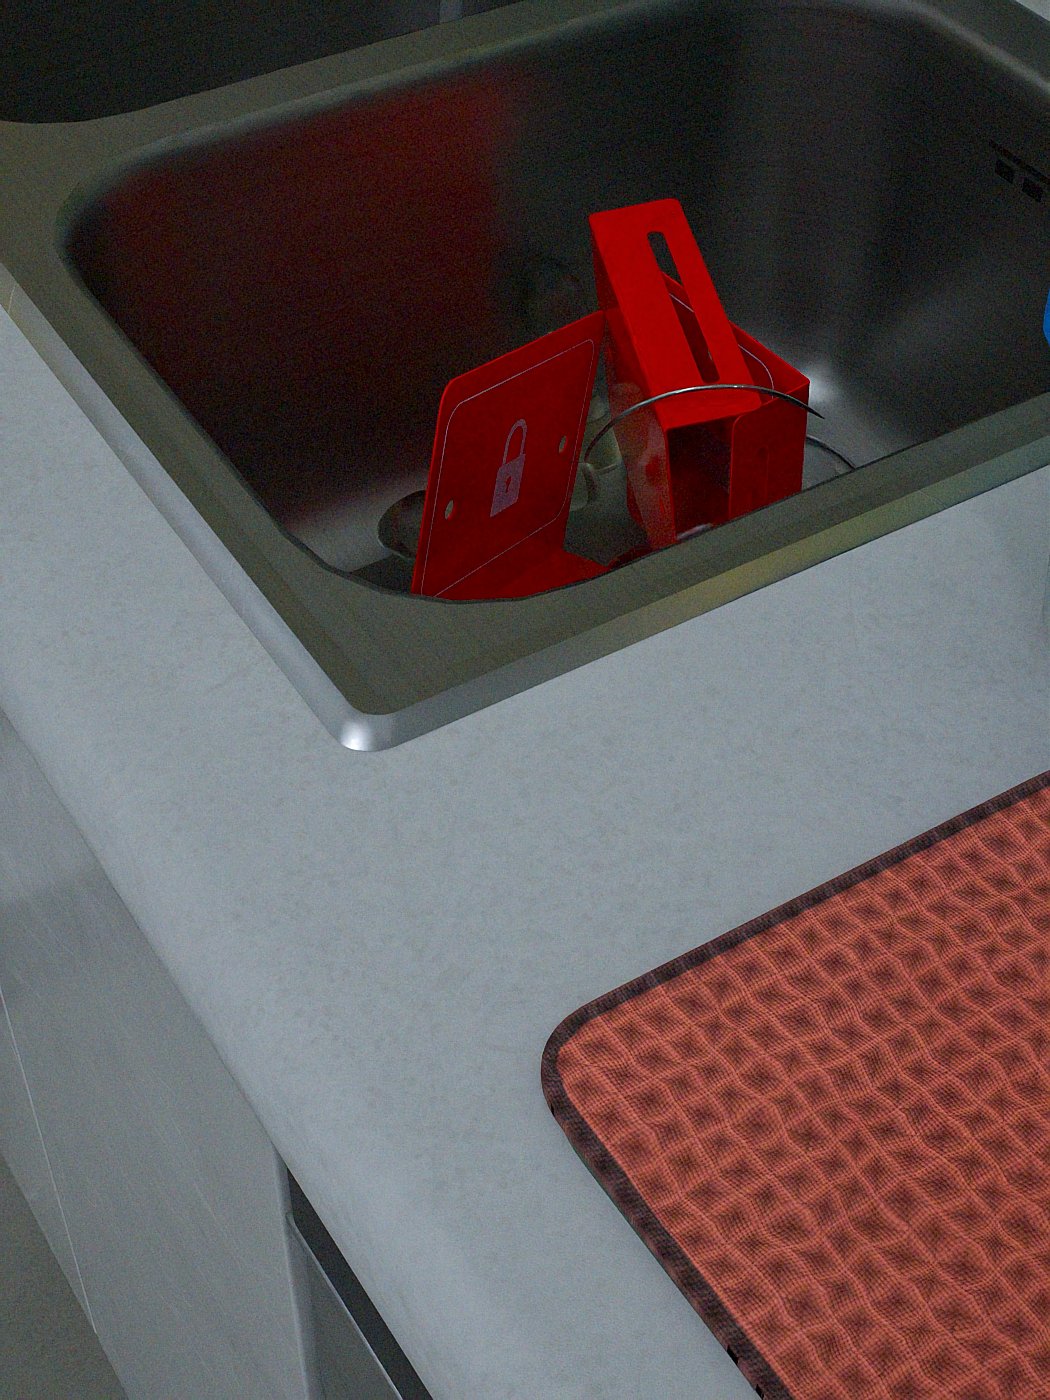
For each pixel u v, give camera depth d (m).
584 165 0.851
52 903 0.758
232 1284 0.729
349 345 0.840
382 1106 0.461
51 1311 1.390
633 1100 0.457
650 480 0.795
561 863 0.511
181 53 1.060
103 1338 1.205
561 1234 0.439
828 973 0.482
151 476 0.610
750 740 0.541
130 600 0.576
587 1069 0.462
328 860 0.511
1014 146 0.803
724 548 0.590
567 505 0.865
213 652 0.562
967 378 0.877
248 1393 0.794
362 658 0.557
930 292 0.878
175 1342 0.926
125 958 0.670
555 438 0.827
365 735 0.538
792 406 0.739
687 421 0.725
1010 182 0.812
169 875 0.510
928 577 0.586
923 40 0.826
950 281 0.864
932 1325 0.419
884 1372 0.412
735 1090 0.459
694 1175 0.443
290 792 0.526
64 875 0.712
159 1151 0.759
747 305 0.939
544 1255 0.435
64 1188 1.083
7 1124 1.220
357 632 0.564
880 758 0.537
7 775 0.737
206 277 0.784
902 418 0.915
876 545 0.596
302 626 0.565
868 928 0.491
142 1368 1.085
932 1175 0.444
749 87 0.868
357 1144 0.455
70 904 0.724
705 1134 0.451
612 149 0.854
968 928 0.491
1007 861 0.506
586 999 0.482
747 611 0.575
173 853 0.513
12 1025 1.010
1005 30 0.808
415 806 0.523
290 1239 0.618
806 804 0.525
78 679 0.554
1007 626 0.572
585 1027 0.470
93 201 0.723
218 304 0.794
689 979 0.480
